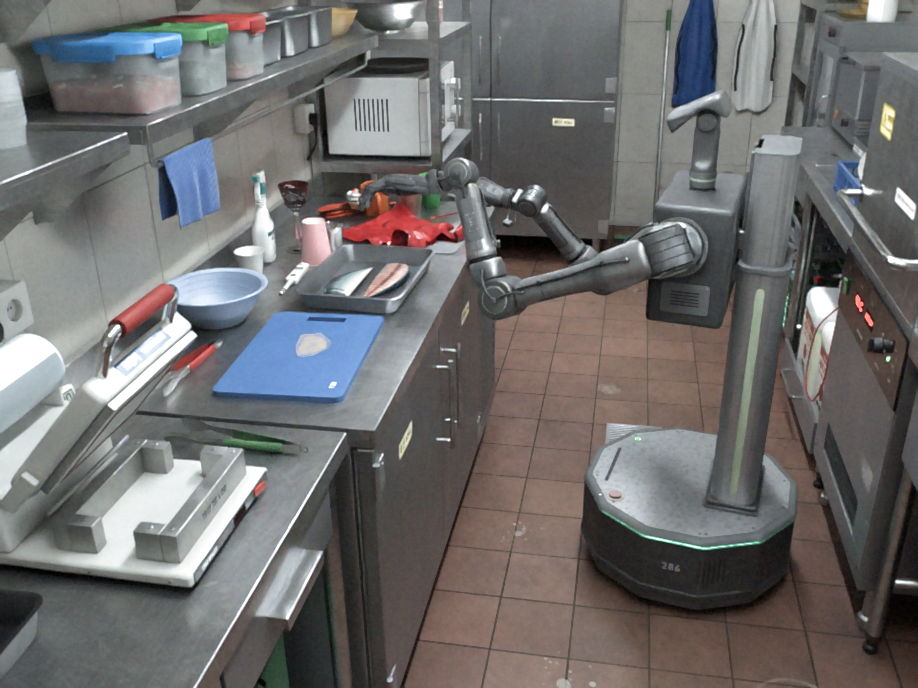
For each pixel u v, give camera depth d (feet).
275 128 8.916
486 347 9.697
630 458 8.537
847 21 12.580
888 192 7.155
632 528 7.611
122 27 5.811
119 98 5.038
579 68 14.520
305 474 4.831
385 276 7.381
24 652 3.641
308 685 6.251
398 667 6.371
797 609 7.823
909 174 6.646
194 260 7.409
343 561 5.717
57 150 4.266
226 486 4.423
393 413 5.672
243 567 4.123
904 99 6.881
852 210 7.383
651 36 16.525
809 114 14.503
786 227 6.725
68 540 4.064
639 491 8.032
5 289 4.949
